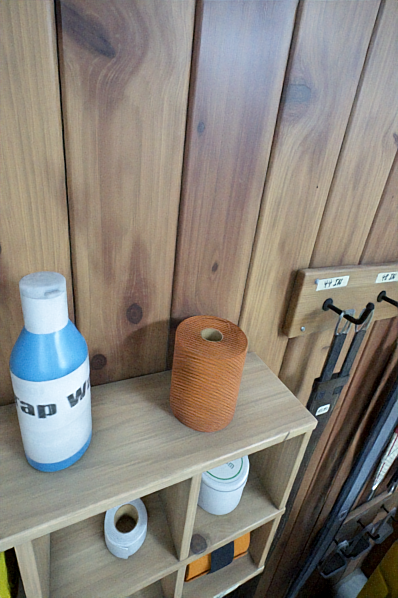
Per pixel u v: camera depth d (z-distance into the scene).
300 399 0.631
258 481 0.478
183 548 0.363
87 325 0.351
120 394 0.377
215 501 0.414
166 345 0.416
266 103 0.335
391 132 0.433
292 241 0.437
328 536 0.884
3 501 0.254
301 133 0.369
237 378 0.326
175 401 0.348
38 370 0.233
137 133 0.291
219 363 0.301
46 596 0.309
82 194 0.292
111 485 0.276
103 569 0.358
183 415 0.341
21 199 0.272
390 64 0.385
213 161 0.336
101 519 0.405
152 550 0.380
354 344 0.501
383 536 1.195
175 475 0.292
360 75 0.378
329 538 0.899
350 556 1.013
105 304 0.350
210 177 0.342
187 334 0.335
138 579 0.353
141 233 0.334
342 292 0.504
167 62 0.277
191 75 0.294
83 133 0.272
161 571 0.363
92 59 0.253
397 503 1.397
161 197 0.327
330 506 0.999
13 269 0.293
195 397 0.322
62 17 0.235
